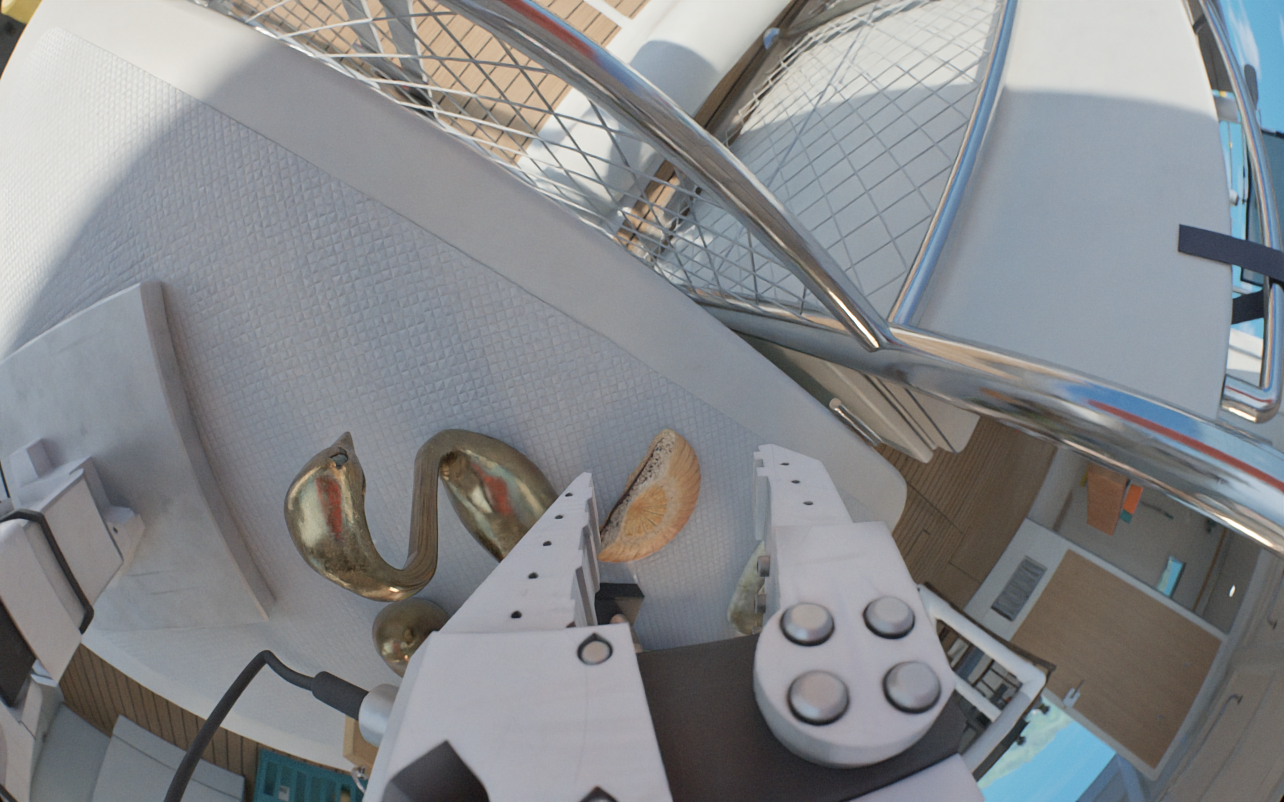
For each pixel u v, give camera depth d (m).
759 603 0.073
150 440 0.122
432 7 0.724
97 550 0.083
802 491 0.089
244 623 0.159
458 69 0.804
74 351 0.091
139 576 0.126
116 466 0.114
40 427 0.082
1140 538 2.414
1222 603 1.094
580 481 0.108
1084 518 3.066
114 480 0.114
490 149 0.894
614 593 0.249
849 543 0.056
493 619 0.061
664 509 0.237
